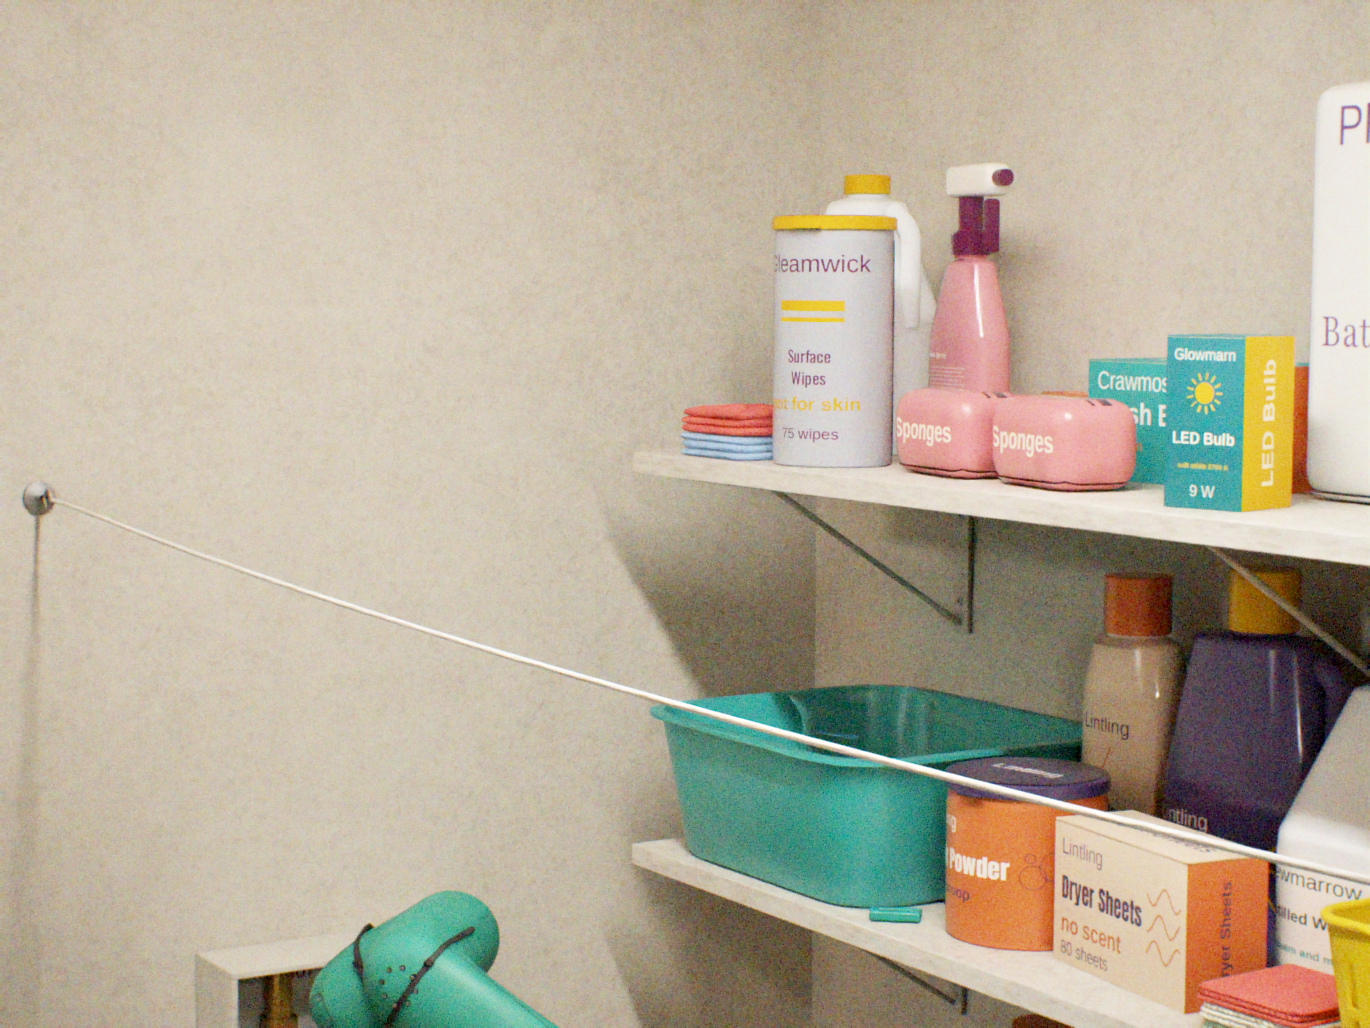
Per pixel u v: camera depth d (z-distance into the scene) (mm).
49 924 2280
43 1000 2282
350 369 2389
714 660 2620
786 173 2621
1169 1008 1895
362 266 2387
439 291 2430
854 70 2585
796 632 2669
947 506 2012
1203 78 2172
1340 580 2066
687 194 2562
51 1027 2288
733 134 2585
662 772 2598
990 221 2256
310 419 2372
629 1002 2598
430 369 2431
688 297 2572
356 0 2365
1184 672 2148
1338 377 1880
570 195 2494
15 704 2249
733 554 2622
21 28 2208
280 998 2338
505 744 2503
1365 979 1691
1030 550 2386
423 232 2417
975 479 2098
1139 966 1926
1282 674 1996
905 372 2368
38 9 2214
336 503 2392
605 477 2538
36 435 2241
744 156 2593
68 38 2229
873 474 2146
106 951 2309
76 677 2276
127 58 2258
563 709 2533
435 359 2433
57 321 2243
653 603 2577
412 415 2425
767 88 2601
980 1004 2476
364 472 2404
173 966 2343
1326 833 1875
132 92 2262
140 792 2314
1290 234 2096
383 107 2386
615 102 2512
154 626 2309
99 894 2302
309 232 2358
